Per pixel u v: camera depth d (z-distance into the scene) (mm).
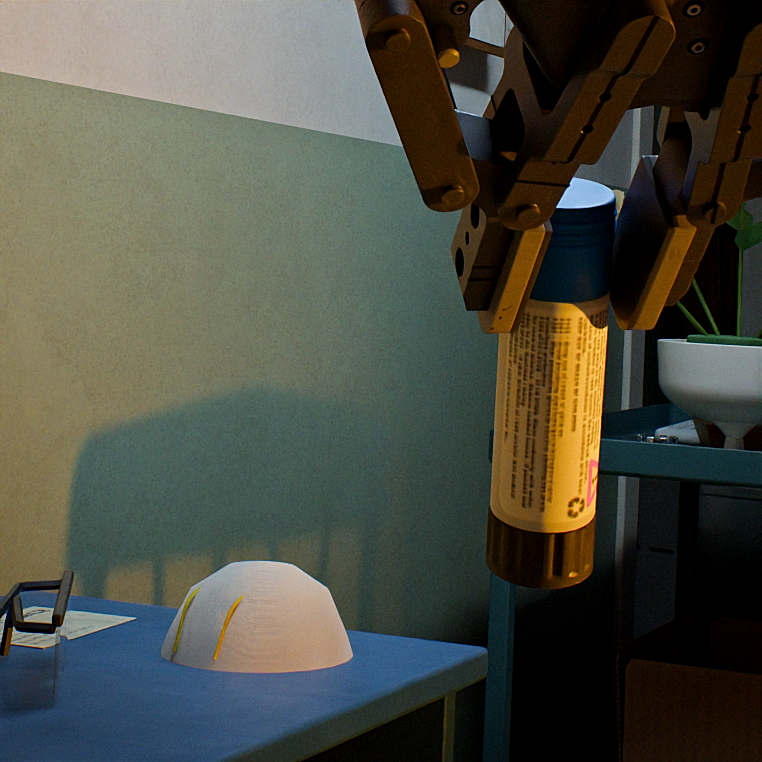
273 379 1945
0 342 1533
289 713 1110
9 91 1537
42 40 1576
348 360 2098
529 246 453
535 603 2634
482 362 2444
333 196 2057
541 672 2660
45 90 1581
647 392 5420
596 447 495
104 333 1667
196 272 1804
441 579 2340
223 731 1060
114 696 1132
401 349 2222
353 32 2093
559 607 2721
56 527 1608
